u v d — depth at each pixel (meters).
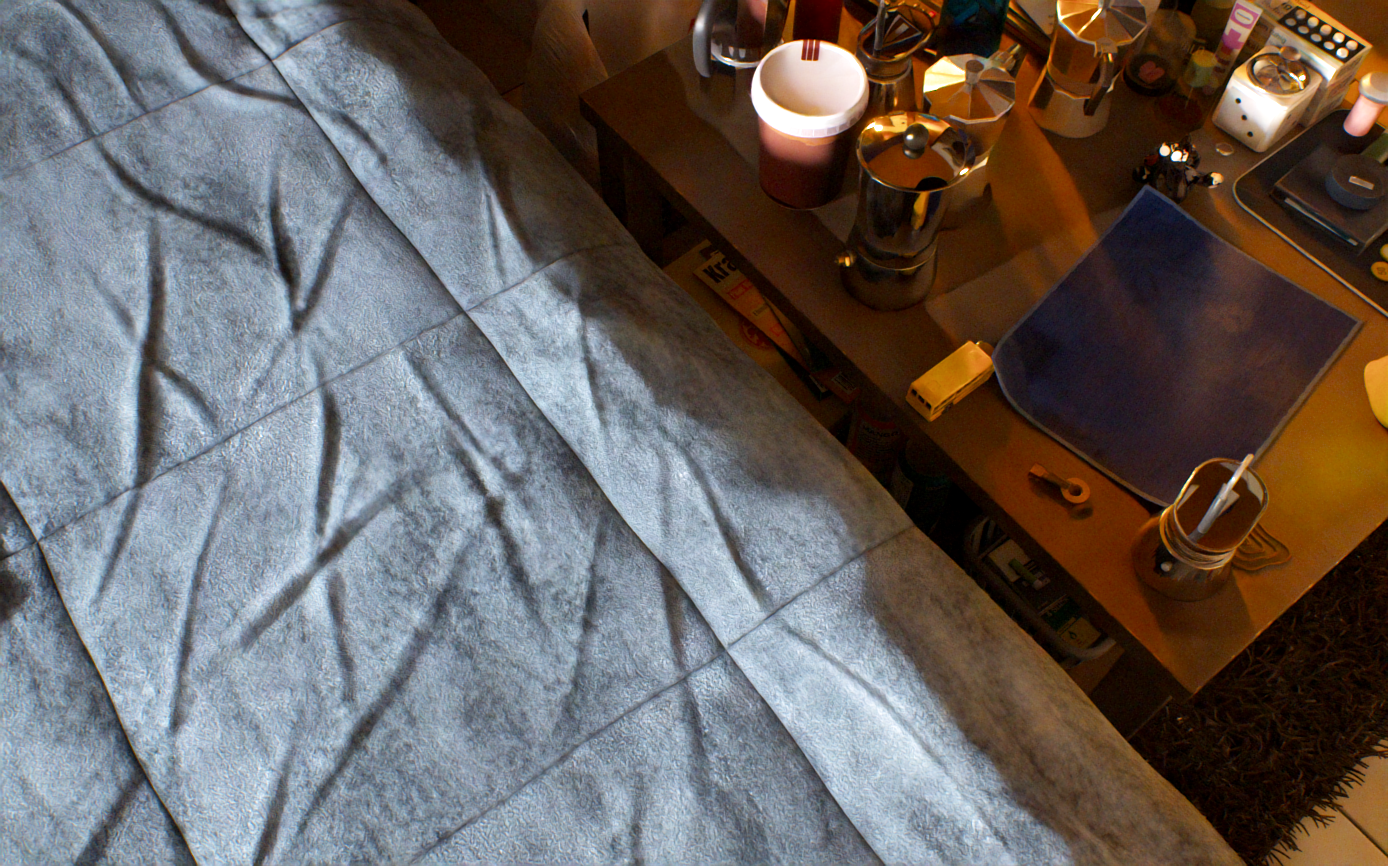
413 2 2.118
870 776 0.881
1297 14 1.344
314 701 0.908
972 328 1.231
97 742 0.891
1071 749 0.893
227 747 0.889
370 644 0.932
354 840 0.856
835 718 0.903
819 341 1.244
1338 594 1.551
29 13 1.258
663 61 1.427
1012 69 1.266
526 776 0.882
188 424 1.033
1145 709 1.140
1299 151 1.352
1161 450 1.156
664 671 0.924
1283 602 1.080
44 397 1.046
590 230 1.165
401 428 1.031
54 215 1.150
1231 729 1.459
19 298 1.100
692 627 0.943
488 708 0.906
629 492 1.003
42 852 0.851
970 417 1.177
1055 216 1.308
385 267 1.120
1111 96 1.342
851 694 0.909
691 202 1.316
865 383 1.212
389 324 1.086
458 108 1.236
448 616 0.944
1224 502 0.978
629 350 1.062
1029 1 1.443
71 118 1.213
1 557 0.969
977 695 0.910
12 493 0.999
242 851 0.852
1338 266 1.269
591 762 0.888
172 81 1.243
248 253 1.127
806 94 1.201
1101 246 1.285
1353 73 1.351
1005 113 1.207
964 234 1.294
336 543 0.975
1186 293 1.252
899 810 0.869
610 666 0.925
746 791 0.877
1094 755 0.893
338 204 1.157
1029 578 1.367
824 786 0.880
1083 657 1.281
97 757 0.885
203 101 1.229
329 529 0.980
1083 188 1.328
